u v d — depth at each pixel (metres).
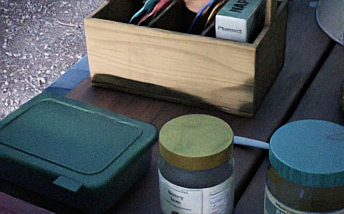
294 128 0.608
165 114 0.856
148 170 0.757
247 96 0.824
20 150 0.706
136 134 0.726
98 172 0.669
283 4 0.884
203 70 0.831
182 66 0.841
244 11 0.805
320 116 0.840
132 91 0.898
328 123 0.613
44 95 0.803
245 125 0.828
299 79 0.921
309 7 1.124
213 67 0.822
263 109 0.858
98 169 0.675
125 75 0.888
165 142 0.621
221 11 0.806
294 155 0.573
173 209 0.645
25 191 0.732
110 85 0.909
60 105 0.782
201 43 0.811
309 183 0.560
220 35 0.811
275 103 0.870
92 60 0.898
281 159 0.569
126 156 0.693
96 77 0.911
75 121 0.752
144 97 0.893
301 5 1.132
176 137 0.628
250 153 0.779
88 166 0.680
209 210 0.636
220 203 0.639
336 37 1.011
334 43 1.043
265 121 0.835
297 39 1.024
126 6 0.960
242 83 0.817
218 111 0.856
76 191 0.649
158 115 0.854
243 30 0.794
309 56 0.976
